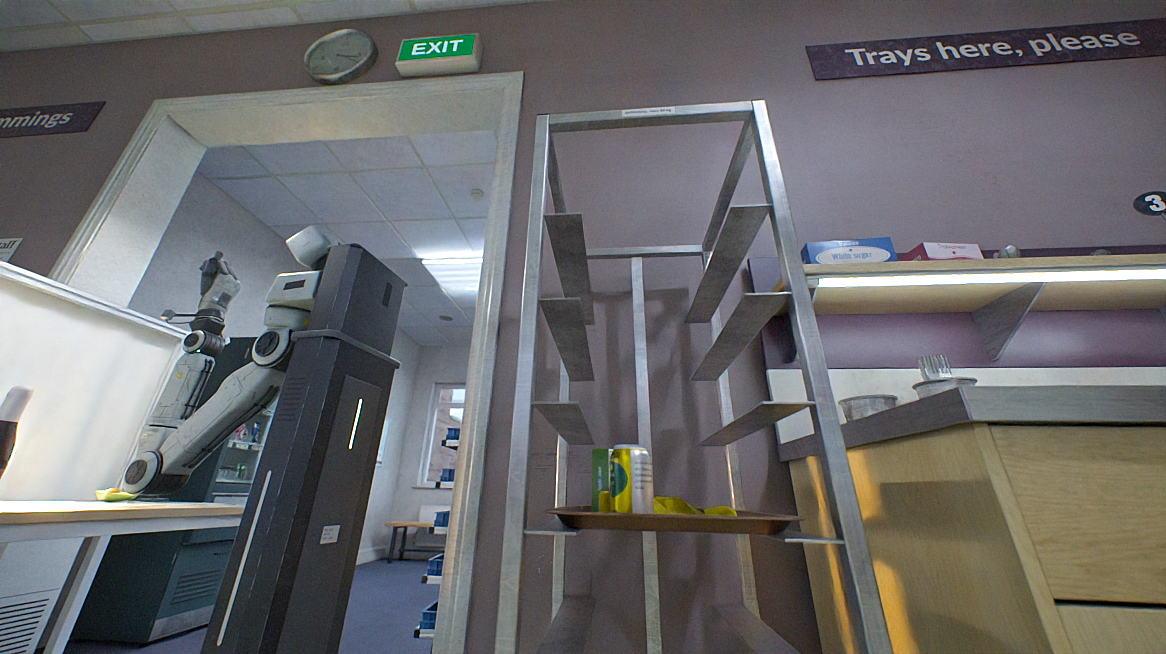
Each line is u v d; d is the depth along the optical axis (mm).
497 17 1953
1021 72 1512
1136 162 1318
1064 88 1464
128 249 1736
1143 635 409
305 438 833
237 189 3245
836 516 498
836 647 818
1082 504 457
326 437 871
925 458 575
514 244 1422
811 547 916
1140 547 437
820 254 1056
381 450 5417
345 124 1929
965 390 493
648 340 1236
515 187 1524
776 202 674
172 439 1006
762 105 761
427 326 5846
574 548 1035
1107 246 1171
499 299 1320
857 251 1043
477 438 1148
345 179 3115
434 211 3445
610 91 1679
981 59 1548
